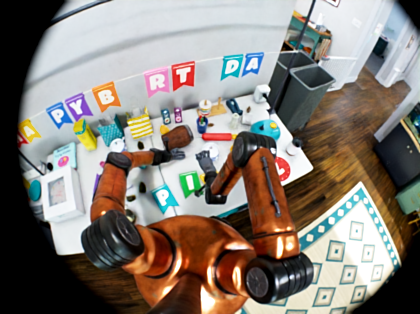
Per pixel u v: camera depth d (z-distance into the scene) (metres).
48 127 0.824
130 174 1.029
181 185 1.051
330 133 2.489
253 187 0.411
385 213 1.834
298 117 1.947
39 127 0.769
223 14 0.909
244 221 1.677
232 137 1.254
